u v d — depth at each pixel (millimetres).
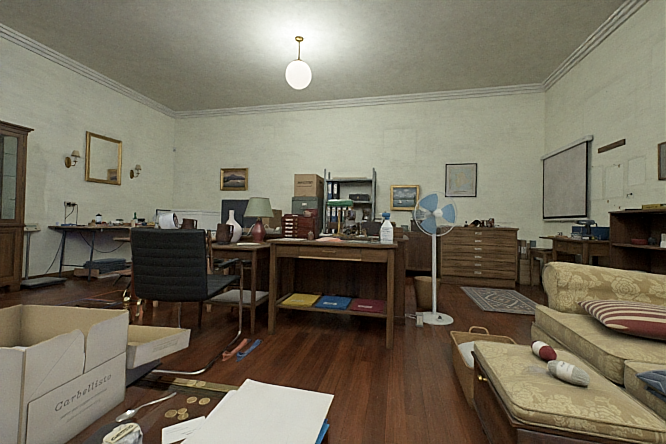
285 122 5770
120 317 721
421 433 1240
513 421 846
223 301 2394
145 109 5626
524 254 4474
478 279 4269
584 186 3640
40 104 4014
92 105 4672
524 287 4222
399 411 1378
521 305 3238
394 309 2563
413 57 4020
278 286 2710
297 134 5707
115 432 540
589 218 3607
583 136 3755
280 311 2801
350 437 1207
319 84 4853
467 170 4970
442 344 2151
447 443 1188
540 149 4744
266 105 5763
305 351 1984
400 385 1597
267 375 1670
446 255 4346
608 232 3064
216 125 6124
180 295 1710
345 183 5466
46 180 4087
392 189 5197
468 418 1343
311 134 5641
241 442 539
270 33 3572
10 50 3717
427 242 4666
